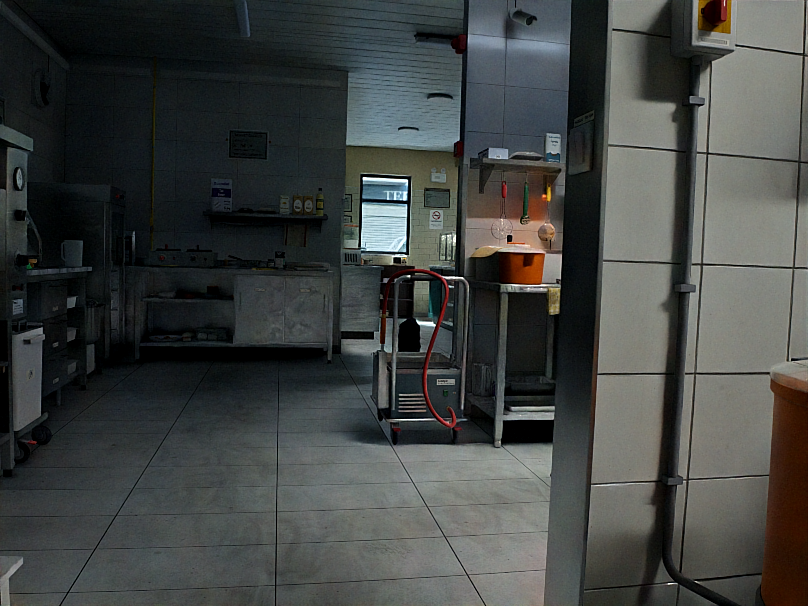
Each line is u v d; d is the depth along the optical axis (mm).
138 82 6464
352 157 11451
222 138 6651
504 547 2341
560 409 1304
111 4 5066
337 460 3306
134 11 5217
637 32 1156
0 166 2607
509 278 3627
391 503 2741
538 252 3599
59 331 4064
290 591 1977
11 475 2857
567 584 1250
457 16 5190
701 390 1228
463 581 2078
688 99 1159
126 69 6395
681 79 1176
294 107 6759
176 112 6552
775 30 1205
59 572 2018
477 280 4150
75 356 4694
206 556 2186
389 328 9765
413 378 3595
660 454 1221
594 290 1172
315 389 5075
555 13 4215
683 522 1242
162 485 2846
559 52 4238
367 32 5631
